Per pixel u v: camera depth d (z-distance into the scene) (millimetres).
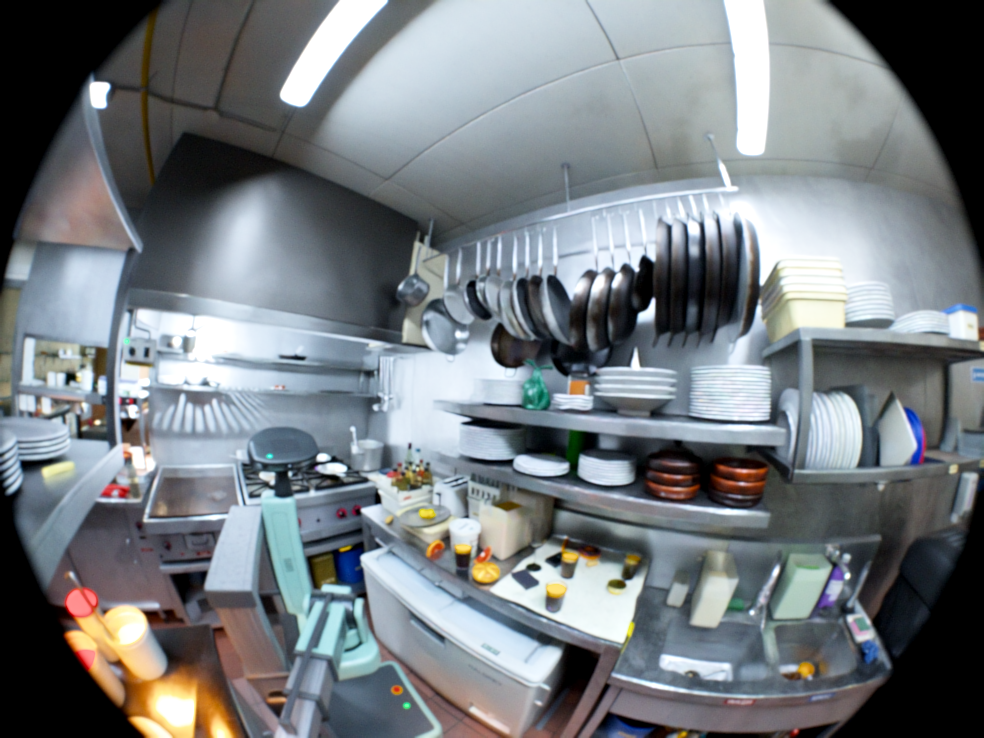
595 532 1128
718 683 319
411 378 2039
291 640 457
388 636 1028
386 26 367
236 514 536
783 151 520
